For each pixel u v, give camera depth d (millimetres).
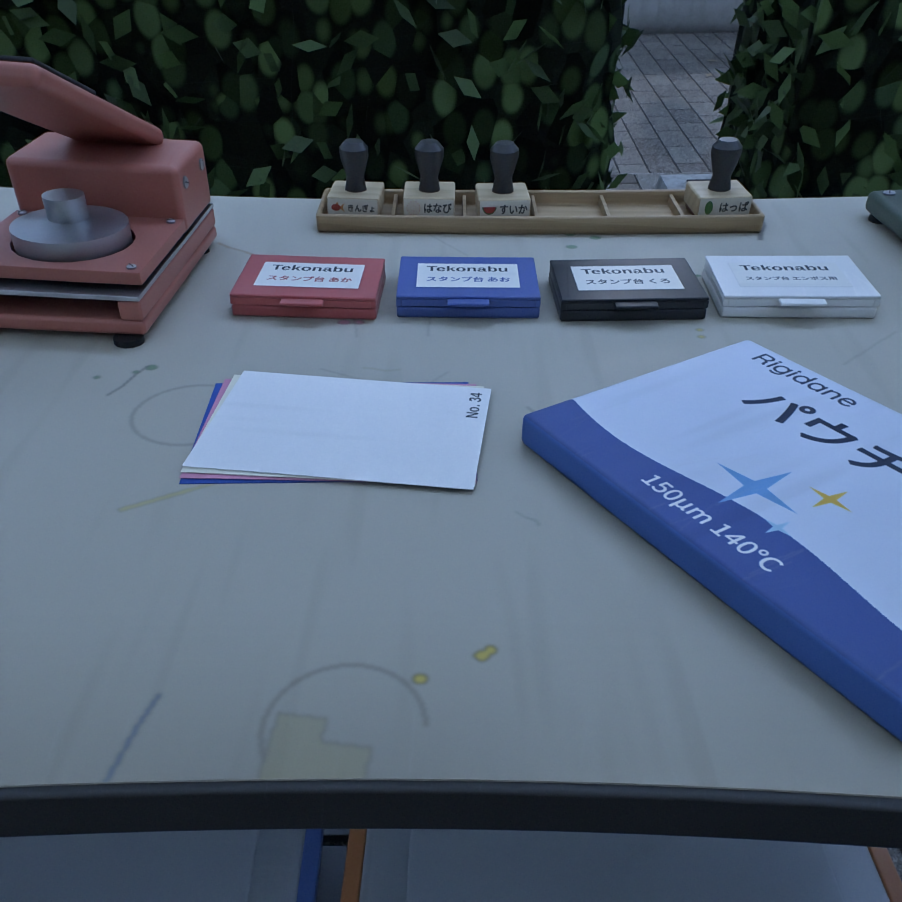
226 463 470
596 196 792
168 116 1170
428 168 743
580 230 744
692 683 356
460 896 717
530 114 1172
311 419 506
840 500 423
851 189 1231
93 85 1162
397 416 509
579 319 614
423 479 460
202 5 1105
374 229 744
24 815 322
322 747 330
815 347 585
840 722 343
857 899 731
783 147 1261
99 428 501
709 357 535
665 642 373
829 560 388
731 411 486
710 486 430
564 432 468
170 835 759
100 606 389
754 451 455
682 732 337
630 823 324
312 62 1132
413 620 382
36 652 368
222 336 593
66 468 470
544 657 365
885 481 435
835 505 420
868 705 342
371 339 592
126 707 345
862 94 1170
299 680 355
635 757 328
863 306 613
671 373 520
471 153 1162
